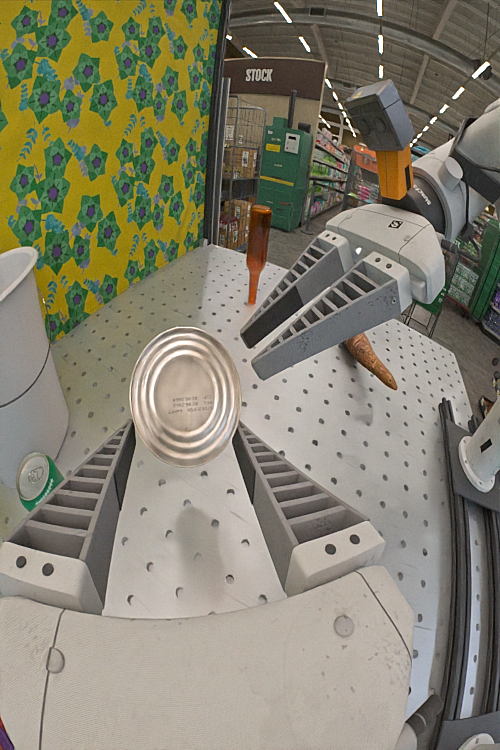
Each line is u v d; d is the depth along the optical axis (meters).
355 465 0.428
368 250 0.181
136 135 0.518
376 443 0.467
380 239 0.161
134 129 0.501
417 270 0.134
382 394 0.568
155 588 0.253
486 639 0.187
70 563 0.051
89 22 0.206
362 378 0.596
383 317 0.152
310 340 0.164
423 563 0.304
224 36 0.555
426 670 0.186
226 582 0.287
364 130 0.144
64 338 0.526
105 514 0.081
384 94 0.107
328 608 0.054
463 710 0.118
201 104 0.682
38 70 0.179
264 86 3.858
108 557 0.076
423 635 0.225
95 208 0.501
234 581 0.281
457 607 0.229
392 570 0.301
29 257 0.264
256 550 0.314
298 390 0.536
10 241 0.303
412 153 3.150
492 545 0.291
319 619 0.051
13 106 0.174
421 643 0.217
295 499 0.103
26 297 0.228
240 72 3.832
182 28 0.428
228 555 0.303
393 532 0.344
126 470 0.122
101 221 0.536
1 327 0.182
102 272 0.603
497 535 0.293
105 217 0.544
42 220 0.366
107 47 0.289
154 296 0.707
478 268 3.480
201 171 0.851
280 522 0.090
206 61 0.588
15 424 0.229
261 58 3.519
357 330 0.159
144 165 0.596
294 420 0.480
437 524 0.351
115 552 0.268
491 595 0.233
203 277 0.826
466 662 0.159
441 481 0.421
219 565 0.292
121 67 0.358
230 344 0.604
